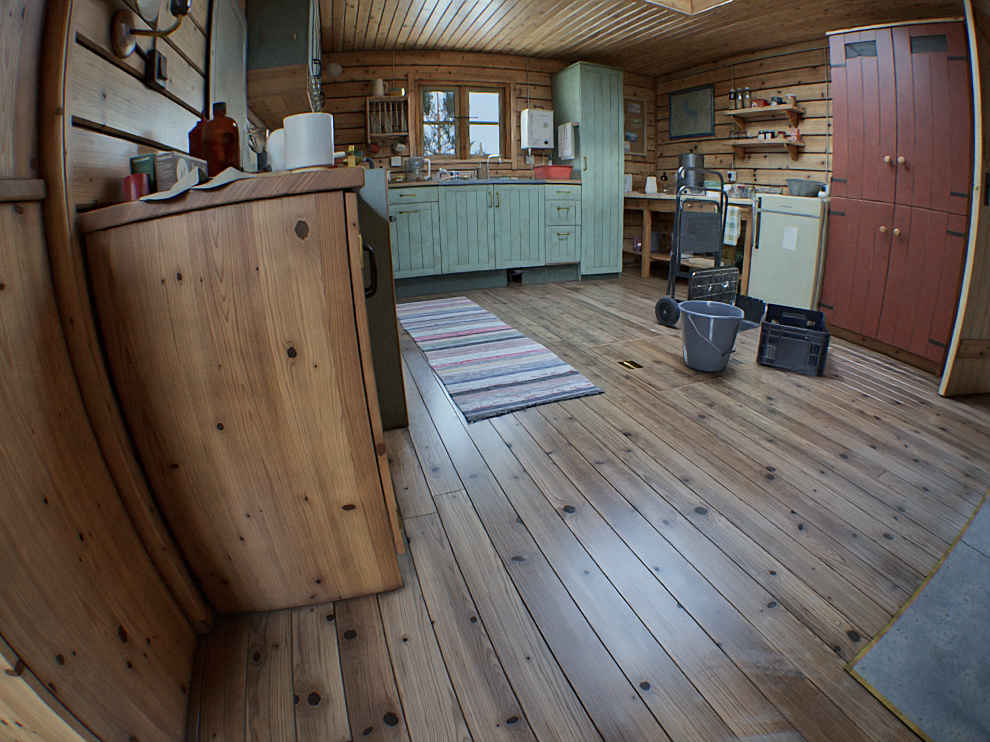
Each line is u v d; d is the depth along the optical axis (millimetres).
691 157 3601
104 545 456
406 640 736
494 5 2497
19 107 282
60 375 425
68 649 295
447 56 3444
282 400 657
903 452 1204
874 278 2078
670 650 696
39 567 298
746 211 2839
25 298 350
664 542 976
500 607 820
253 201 551
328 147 623
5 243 302
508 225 3604
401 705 606
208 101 1071
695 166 3622
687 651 688
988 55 976
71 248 424
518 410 1649
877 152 1865
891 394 1636
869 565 796
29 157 328
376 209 1280
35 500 325
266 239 575
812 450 1288
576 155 3691
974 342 1446
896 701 468
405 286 3512
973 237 1300
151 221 496
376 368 1440
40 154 353
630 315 2896
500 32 3034
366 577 822
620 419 1563
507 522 1071
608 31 2971
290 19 1487
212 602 709
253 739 492
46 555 318
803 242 2441
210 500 654
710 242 2679
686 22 2611
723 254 3705
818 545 892
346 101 3283
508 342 2382
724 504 1087
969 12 926
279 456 682
